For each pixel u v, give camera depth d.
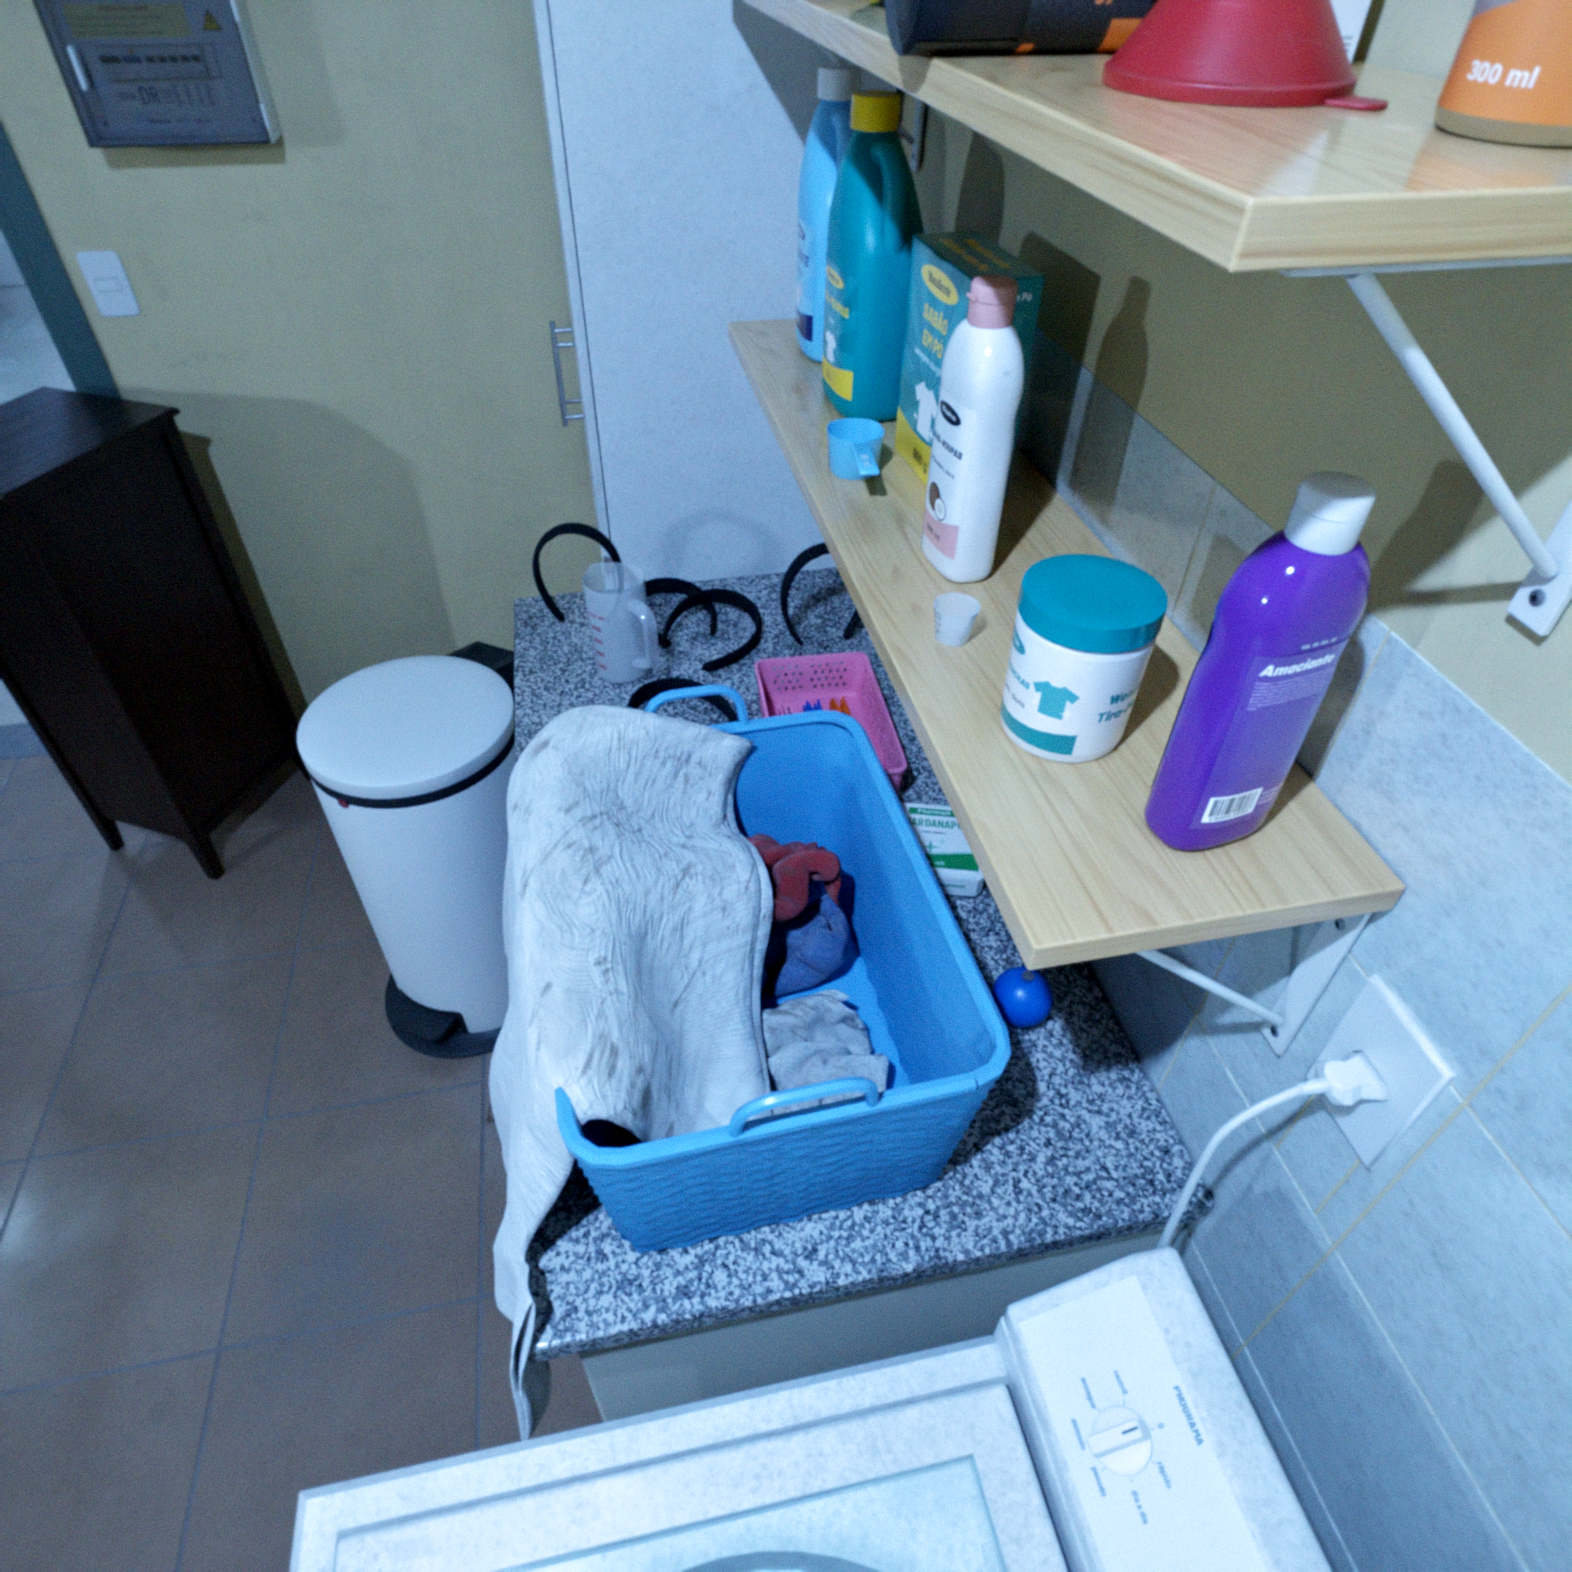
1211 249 0.333
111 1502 1.418
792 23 0.819
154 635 1.994
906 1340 0.973
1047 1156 0.893
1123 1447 0.624
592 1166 0.671
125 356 2.035
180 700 2.090
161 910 2.222
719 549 1.638
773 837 1.108
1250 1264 0.827
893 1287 0.871
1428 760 0.577
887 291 1.002
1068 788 0.663
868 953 1.025
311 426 2.198
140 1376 1.537
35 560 1.733
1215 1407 0.624
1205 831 0.604
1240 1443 0.610
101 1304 1.613
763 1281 0.811
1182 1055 0.892
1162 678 0.755
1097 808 0.649
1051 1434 0.656
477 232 2.016
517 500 2.407
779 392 1.161
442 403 2.222
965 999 0.799
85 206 1.858
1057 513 0.949
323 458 2.249
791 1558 0.677
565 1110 0.693
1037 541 0.908
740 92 1.224
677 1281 0.810
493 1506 0.656
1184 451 0.775
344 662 2.604
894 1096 0.704
